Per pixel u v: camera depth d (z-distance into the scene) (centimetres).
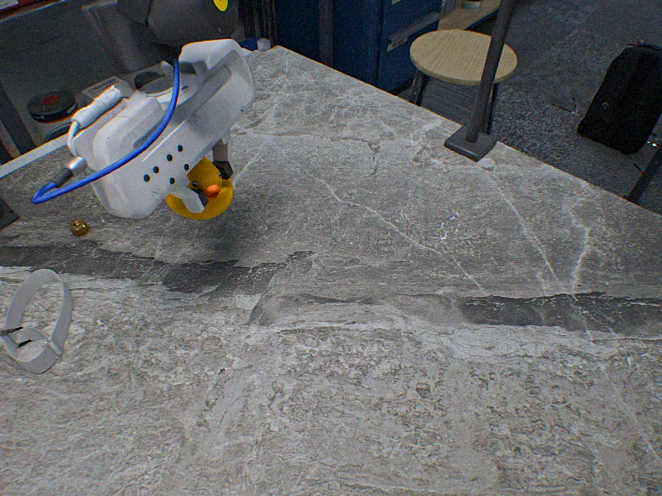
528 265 57.1
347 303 53.2
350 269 56.5
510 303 53.4
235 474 41.1
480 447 42.8
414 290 54.5
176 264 56.8
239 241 59.3
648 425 44.1
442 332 50.8
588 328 51.3
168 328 50.9
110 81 169.7
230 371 47.6
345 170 68.6
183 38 33.9
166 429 43.6
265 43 91.6
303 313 52.3
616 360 48.7
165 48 36.1
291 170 68.5
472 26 256.8
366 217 62.3
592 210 63.6
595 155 207.9
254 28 225.1
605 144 212.6
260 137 73.8
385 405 45.4
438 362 48.5
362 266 56.8
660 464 41.7
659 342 50.1
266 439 43.2
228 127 45.6
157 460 41.8
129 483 40.4
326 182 66.8
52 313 51.9
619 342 50.1
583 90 244.7
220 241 59.3
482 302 53.5
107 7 32.8
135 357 48.5
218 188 45.6
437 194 65.4
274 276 55.7
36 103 160.0
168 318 51.7
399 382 47.0
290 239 59.6
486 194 65.5
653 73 178.8
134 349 49.1
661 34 292.6
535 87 245.8
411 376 47.4
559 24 298.6
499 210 63.4
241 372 47.6
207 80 42.5
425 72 134.5
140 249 58.3
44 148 72.2
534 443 43.0
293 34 226.2
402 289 54.6
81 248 58.3
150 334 50.3
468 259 57.7
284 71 87.5
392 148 72.2
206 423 44.1
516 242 59.6
